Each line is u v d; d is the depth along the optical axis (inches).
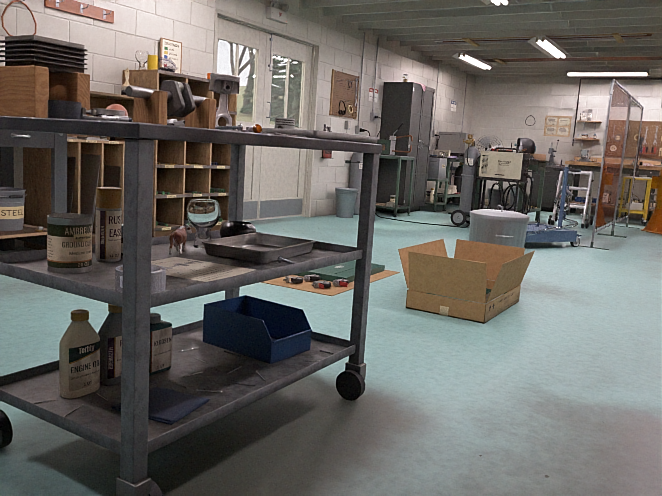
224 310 79.13
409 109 336.70
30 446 64.79
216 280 56.70
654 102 405.27
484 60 384.76
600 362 105.42
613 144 268.49
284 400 81.03
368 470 64.59
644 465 69.54
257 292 139.32
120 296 49.80
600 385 94.28
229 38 239.56
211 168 227.95
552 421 79.92
